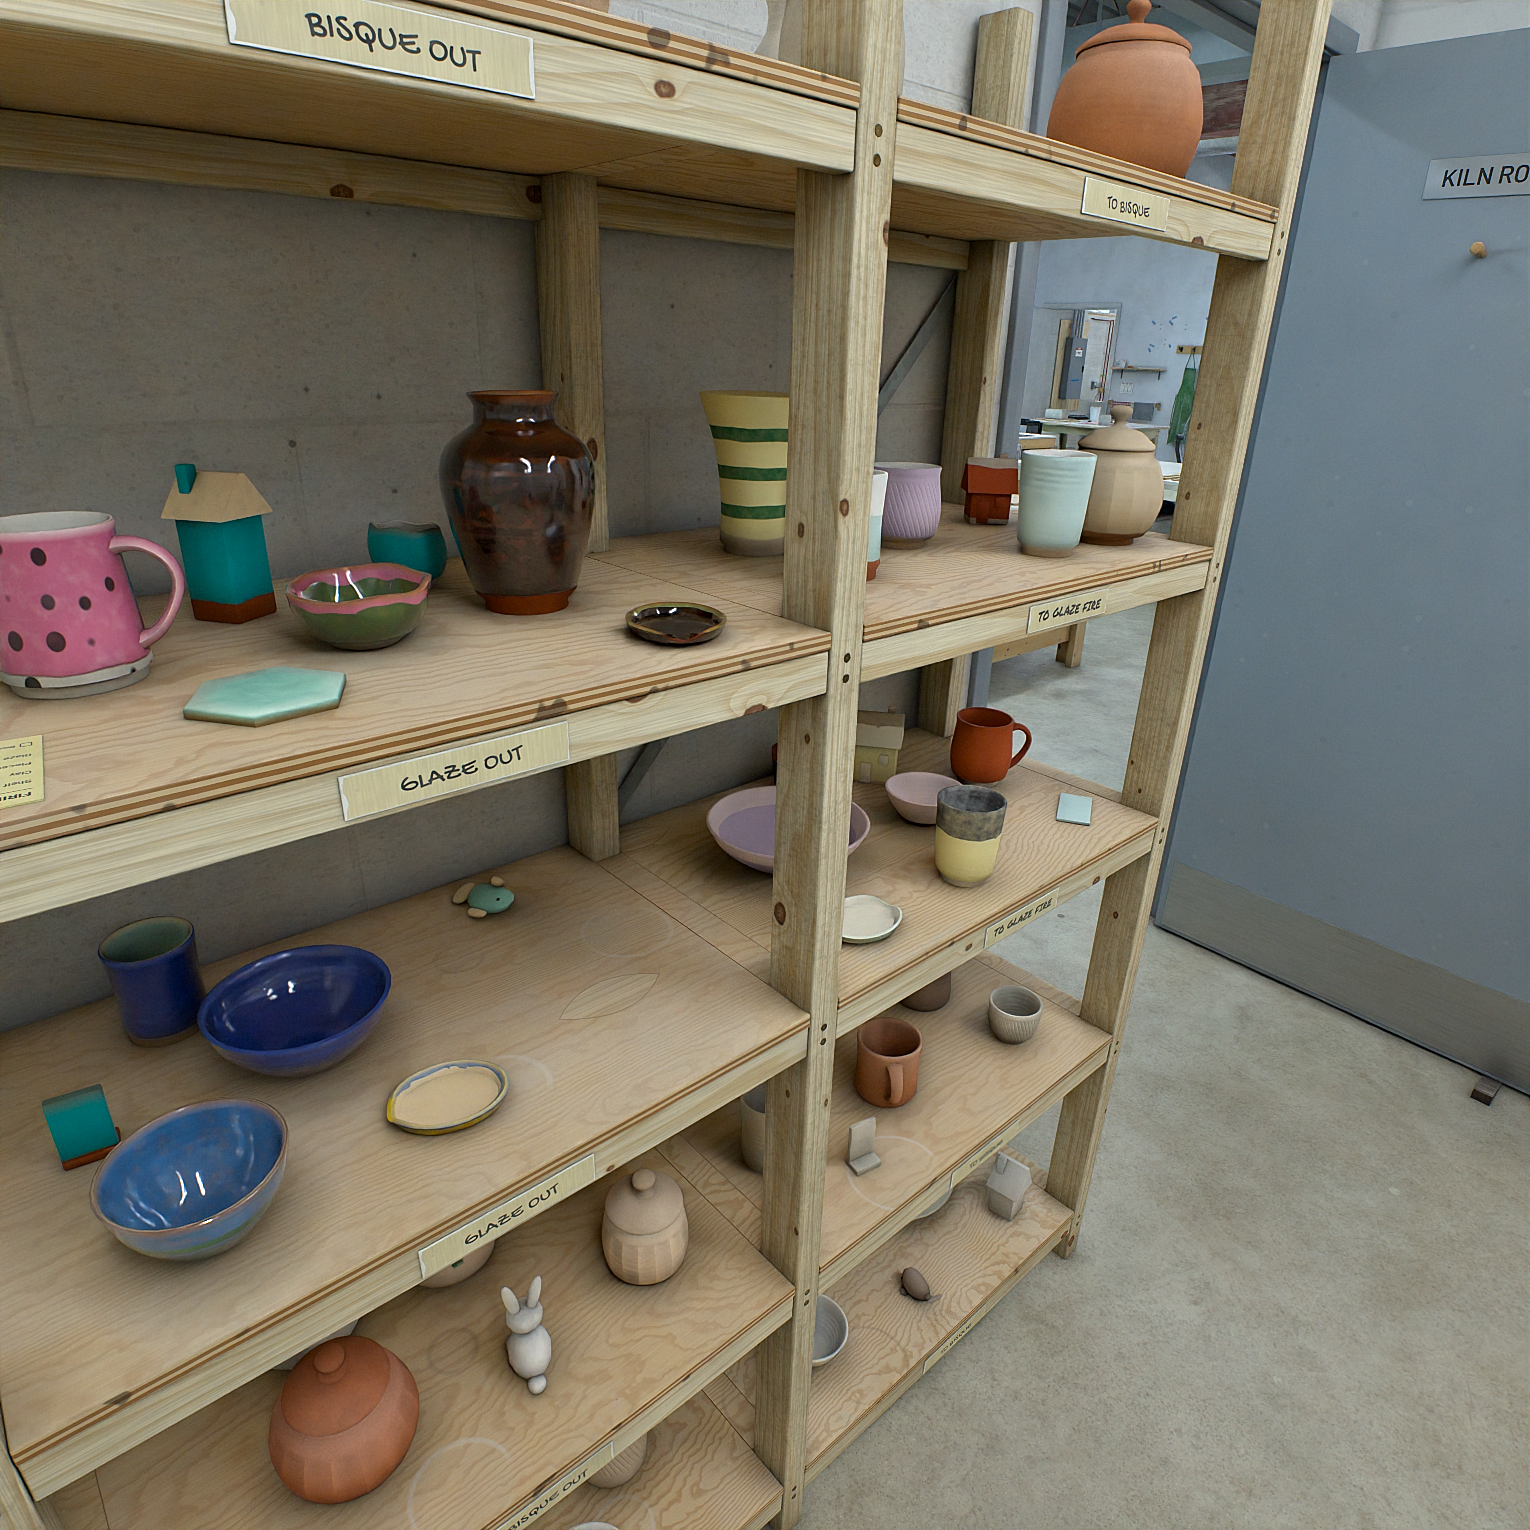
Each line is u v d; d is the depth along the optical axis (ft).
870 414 2.413
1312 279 6.689
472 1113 2.588
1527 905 6.618
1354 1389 4.861
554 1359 3.254
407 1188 2.374
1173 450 36.734
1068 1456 4.543
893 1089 4.217
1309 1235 5.755
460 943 3.360
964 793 3.887
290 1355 2.129
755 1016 3.040
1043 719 13.979
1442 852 6.951
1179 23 16.142
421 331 3.057
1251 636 7.625
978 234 4.190
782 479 3.394
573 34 1.651
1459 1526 4.253
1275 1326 5.192
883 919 3.547
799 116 2.013
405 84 1.512
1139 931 4.714
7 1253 2.150
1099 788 4.730
